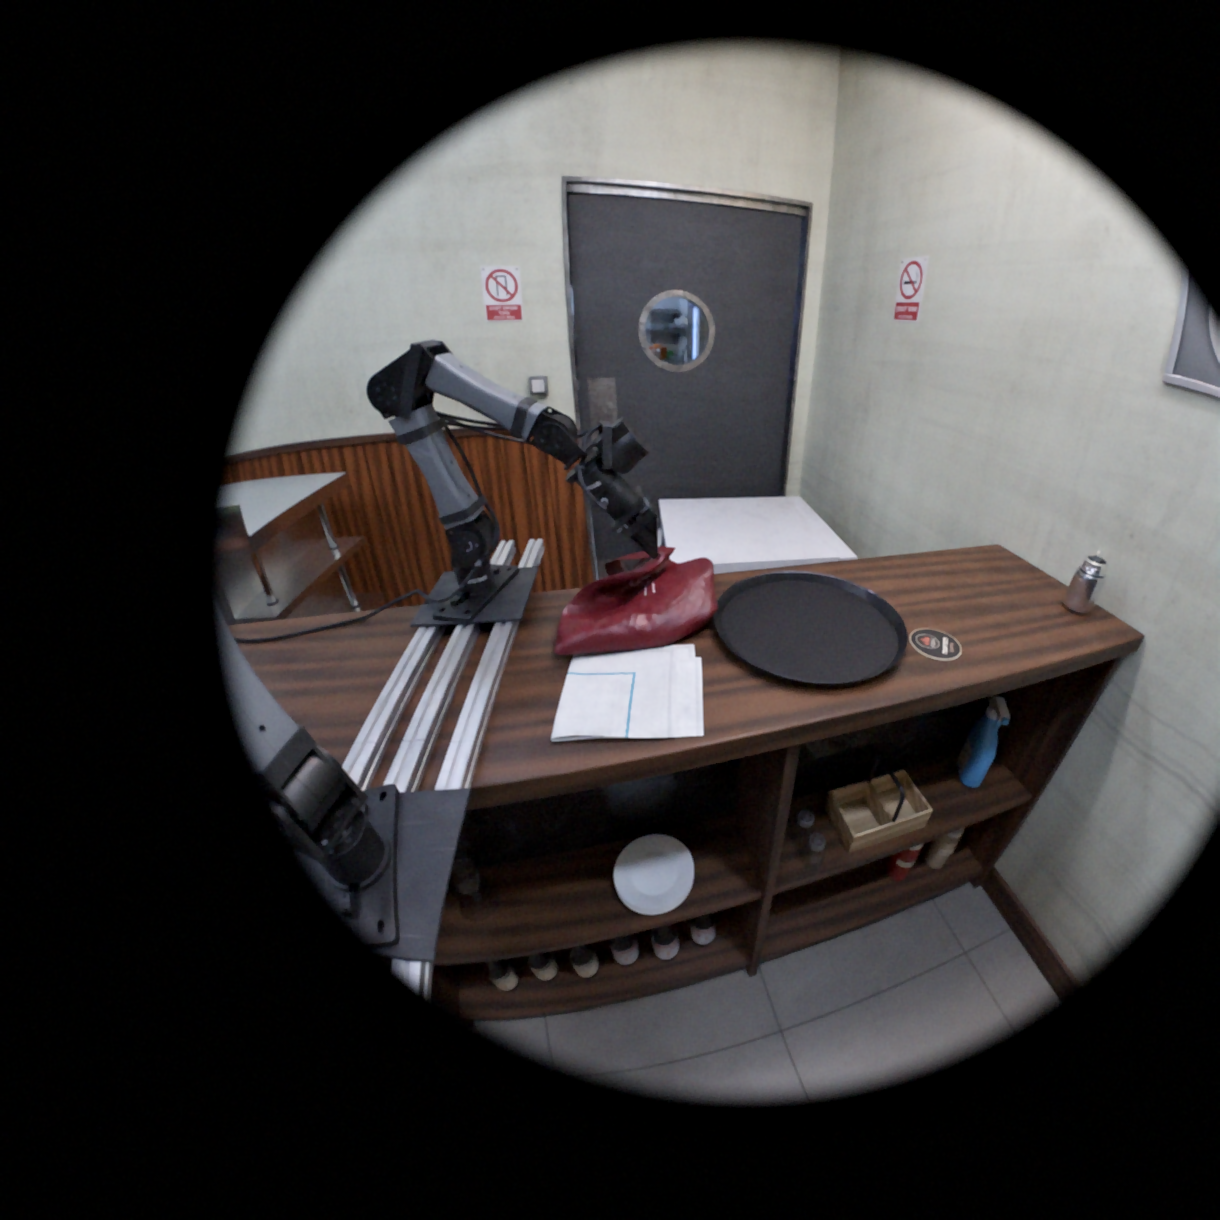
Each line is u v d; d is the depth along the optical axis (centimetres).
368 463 180.8
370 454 179.5
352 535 191.4
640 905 87.2
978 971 118.1
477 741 57.3
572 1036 99.5
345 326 155.4
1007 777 123.8
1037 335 107.9
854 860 102.3
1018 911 126.0
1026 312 109.7
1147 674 91.0
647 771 60.4
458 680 67.6
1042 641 86.5
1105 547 98.6
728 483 242.6
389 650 73.0
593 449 213.4
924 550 160.6
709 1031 104.7
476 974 101.8
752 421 230.9
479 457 196.4
